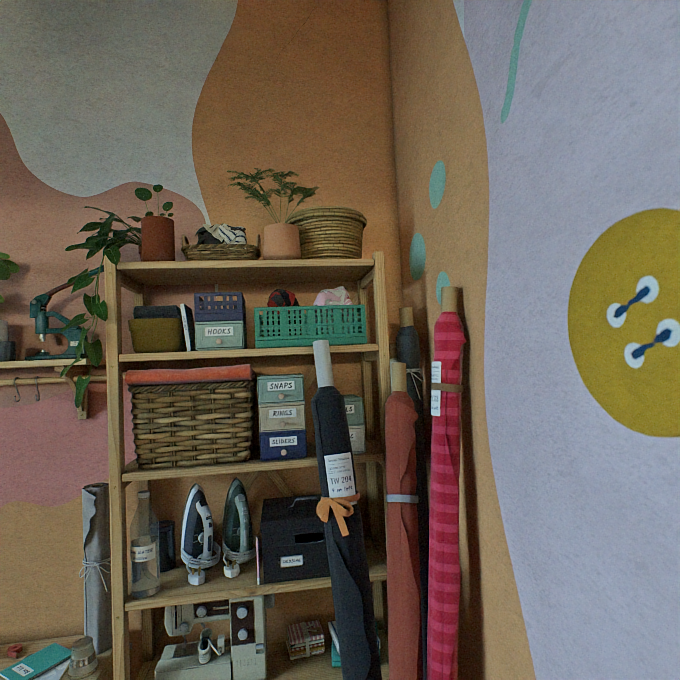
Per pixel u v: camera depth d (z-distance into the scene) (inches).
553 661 36.80
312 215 61.41
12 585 64.72
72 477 66.60
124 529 55.00
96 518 60.96
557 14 33.16
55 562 65.69
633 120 26.70
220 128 72.42
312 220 62.01
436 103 57.09
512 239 40.50
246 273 62.63
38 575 65.27
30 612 64.88
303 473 71.52
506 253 41.62
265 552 57.29
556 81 33.57
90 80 69.88
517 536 41.64
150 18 71.70
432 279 60.95
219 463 58.02
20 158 67.82
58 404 66.83
